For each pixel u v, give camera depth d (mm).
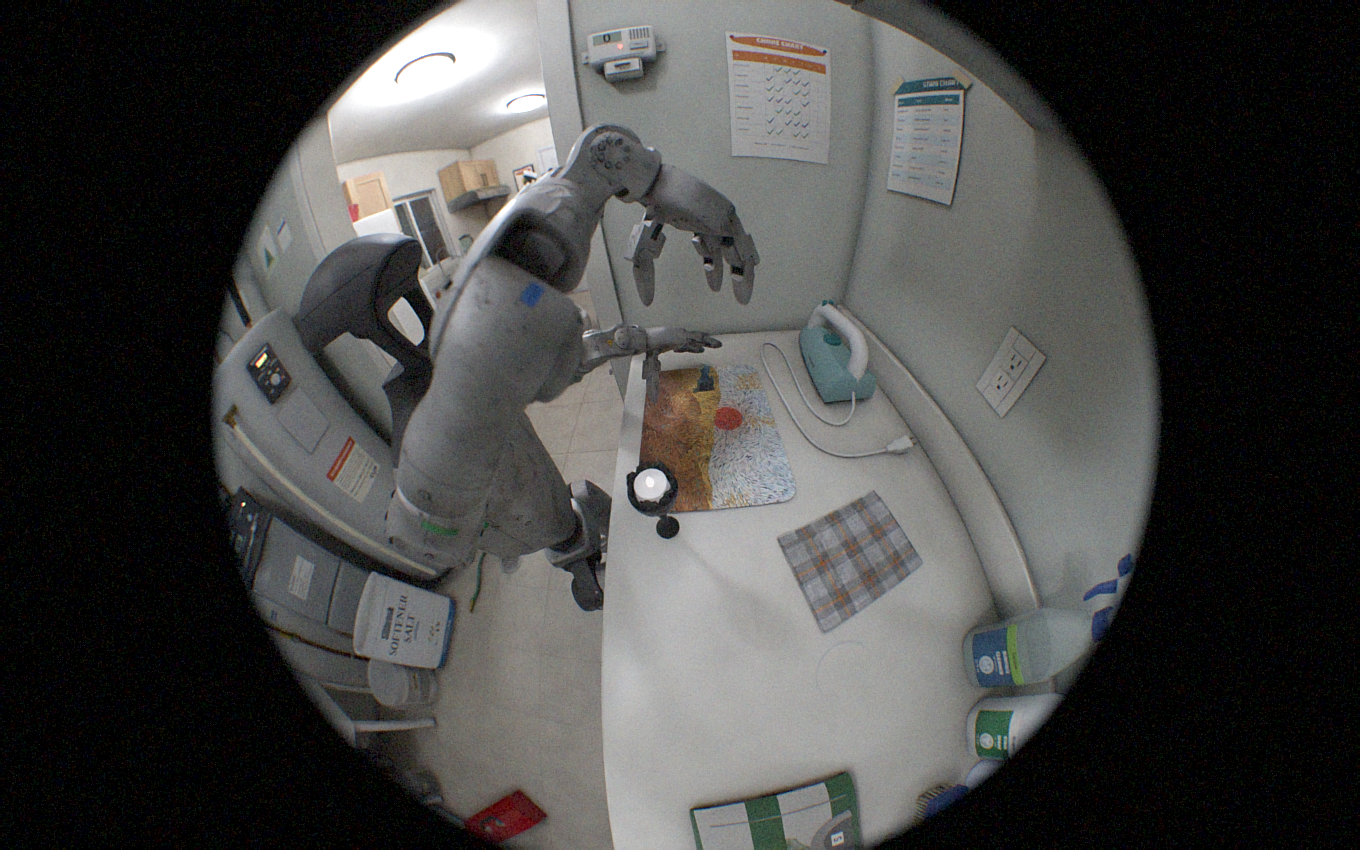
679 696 207
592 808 294
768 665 225
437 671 623
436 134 1072
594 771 443
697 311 660
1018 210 131
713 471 415
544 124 1889
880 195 394
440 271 1958
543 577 1051
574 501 532
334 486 471
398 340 141
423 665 547
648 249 221
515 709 597
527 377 104
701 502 380
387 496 715
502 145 1943
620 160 147
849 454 410
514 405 107
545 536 319
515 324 93
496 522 247
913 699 147
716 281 308
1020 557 169
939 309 339
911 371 437
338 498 484
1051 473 150
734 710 191
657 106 321
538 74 900
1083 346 95
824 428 461
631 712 193
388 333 133
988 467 264
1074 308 98
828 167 404
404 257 129
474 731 458
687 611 279
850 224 494
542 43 171
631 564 324
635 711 194
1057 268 107
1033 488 177
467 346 83
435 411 90
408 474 98
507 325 90
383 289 115
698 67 262
